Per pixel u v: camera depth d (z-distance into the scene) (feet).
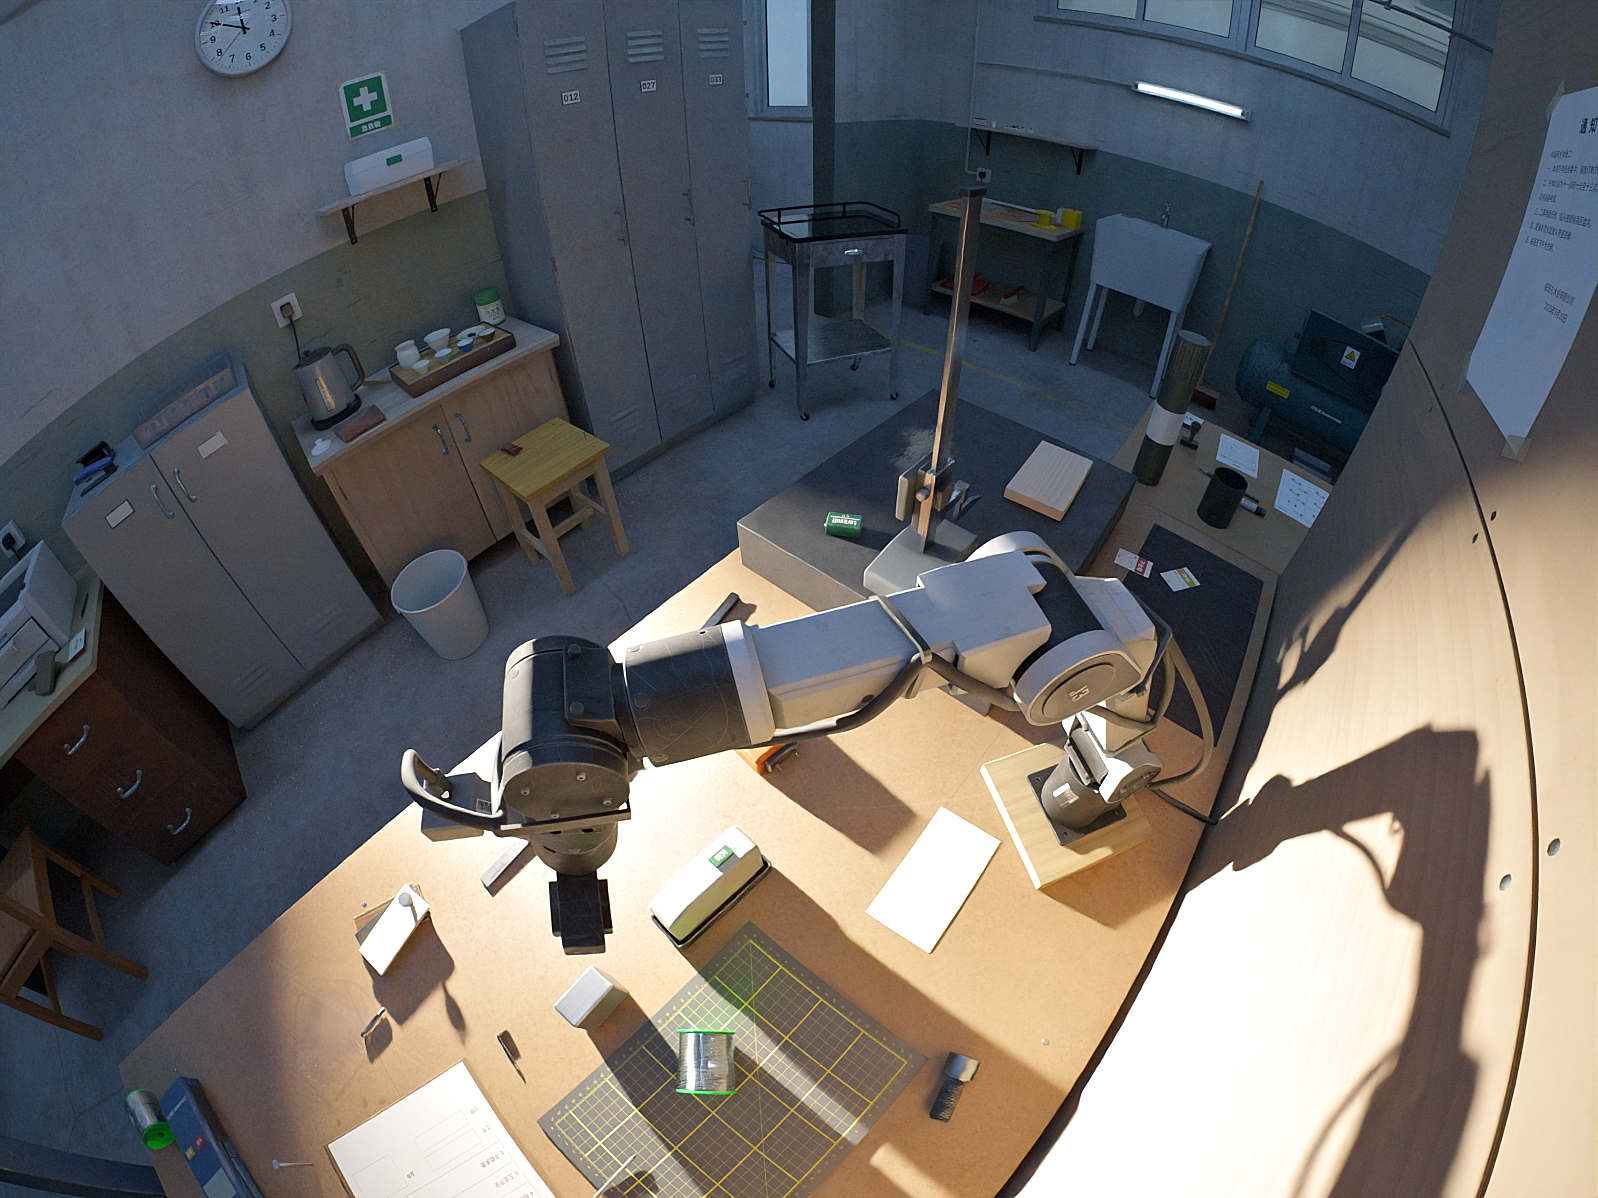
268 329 4.355
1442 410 1.311
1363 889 0.794
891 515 2.712
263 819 4.280
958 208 10.048
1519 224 0.798
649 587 6.530
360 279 4.943
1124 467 3.763
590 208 5.424
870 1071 1.444
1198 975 1.262
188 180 2.873
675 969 1.670
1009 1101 1.355
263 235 3.822
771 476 7.900
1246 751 2.075
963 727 2.304
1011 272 11.580
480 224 5.723
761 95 12.710
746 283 7.714
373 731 5.125
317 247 4.366
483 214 5.680
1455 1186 0.186
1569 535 0.536
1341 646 1.576
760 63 12.062
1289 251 7.578
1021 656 0.942
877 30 8.258
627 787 0.830
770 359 9.243
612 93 4.790
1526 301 0.772
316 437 4.704
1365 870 0.825
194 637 4.014
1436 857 0.623
